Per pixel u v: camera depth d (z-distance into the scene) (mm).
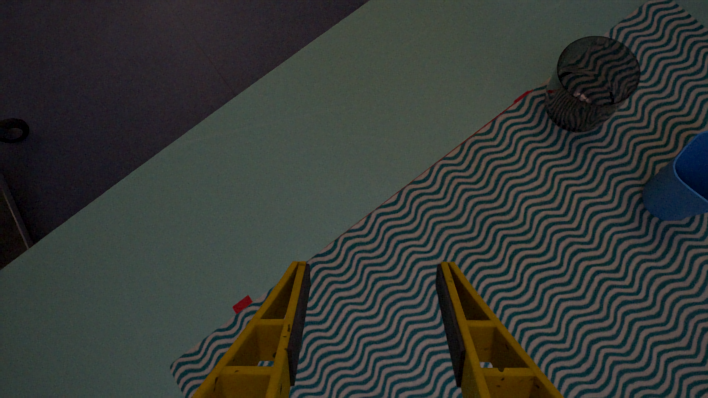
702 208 415
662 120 527
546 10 590
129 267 571
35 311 572
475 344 109
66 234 597
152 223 583
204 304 544
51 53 1643
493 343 109
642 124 529
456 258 517
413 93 583
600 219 506
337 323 515
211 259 558
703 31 551
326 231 548
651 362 460
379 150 567
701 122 520
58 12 1696
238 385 95
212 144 603
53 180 1488
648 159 517
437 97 577
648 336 467
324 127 587
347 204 554
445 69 586
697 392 446
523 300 494
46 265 588
